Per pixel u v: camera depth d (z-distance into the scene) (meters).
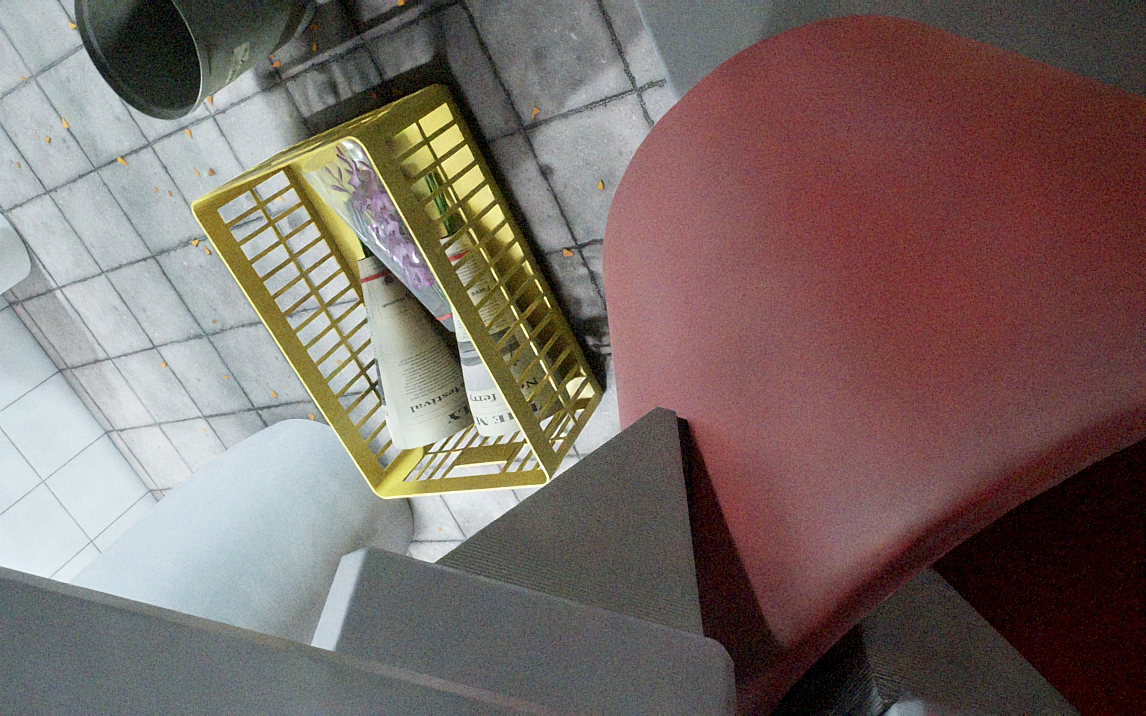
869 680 0.077
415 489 1.652
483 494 1.936
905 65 0.120
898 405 0.078
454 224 1.519
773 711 0.088
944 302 0.082
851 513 0.076
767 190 0.111
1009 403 0.071
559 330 1.538
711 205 0.119
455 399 1.633
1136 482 0.152
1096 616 0.151
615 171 1.372
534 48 1.320
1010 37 0.269
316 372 1.620
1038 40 0.266
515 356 1.434
